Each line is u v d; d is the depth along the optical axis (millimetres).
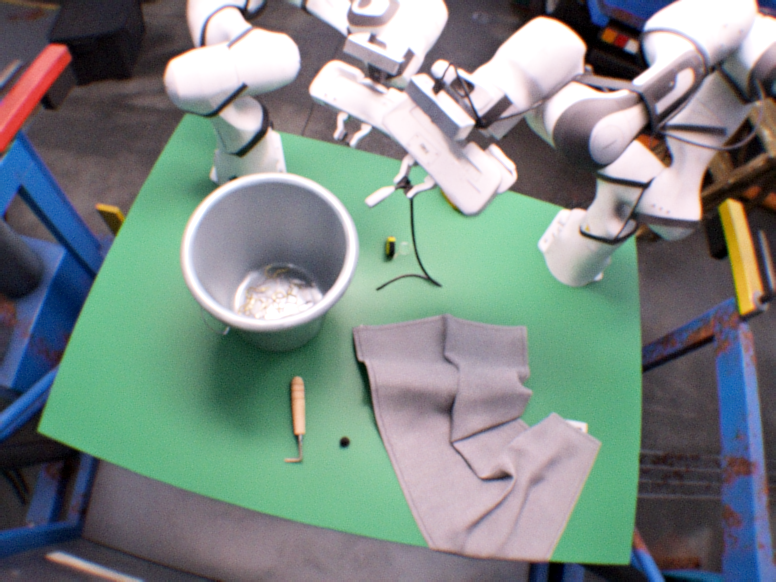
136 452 779
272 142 1030
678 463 1702
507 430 915
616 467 917
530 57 520
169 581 1109
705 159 714
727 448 768
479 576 1403
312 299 965
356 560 1373
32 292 1206
